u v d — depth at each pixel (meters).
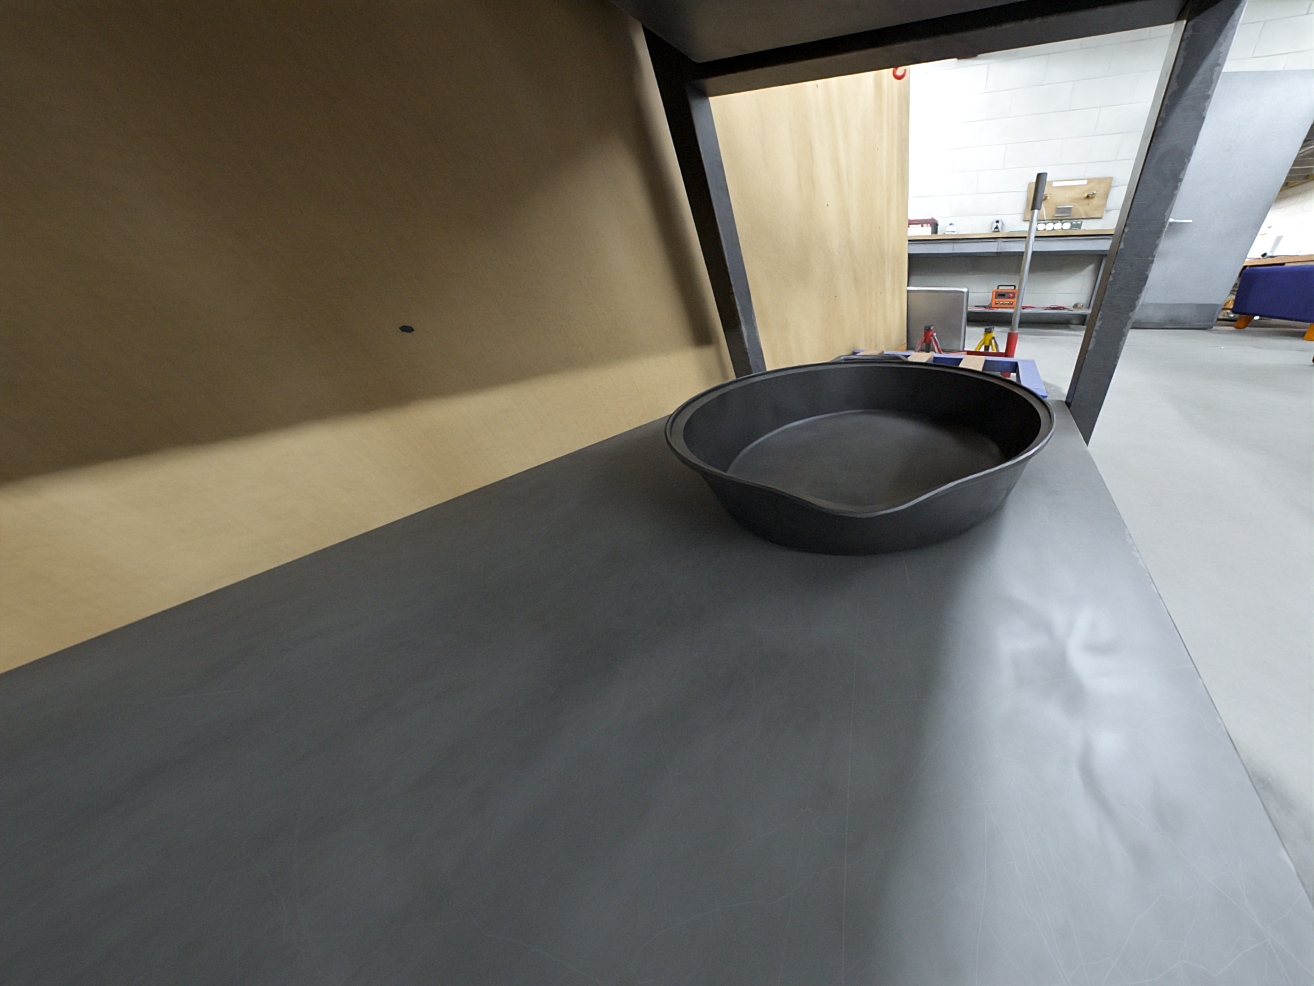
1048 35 0.323
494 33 0.305
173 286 0.202
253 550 0.237
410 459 0.296
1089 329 0.433
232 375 0.222
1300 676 0.331
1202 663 0.342
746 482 0.166
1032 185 2.734
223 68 0.206
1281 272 2.426
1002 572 0.204
